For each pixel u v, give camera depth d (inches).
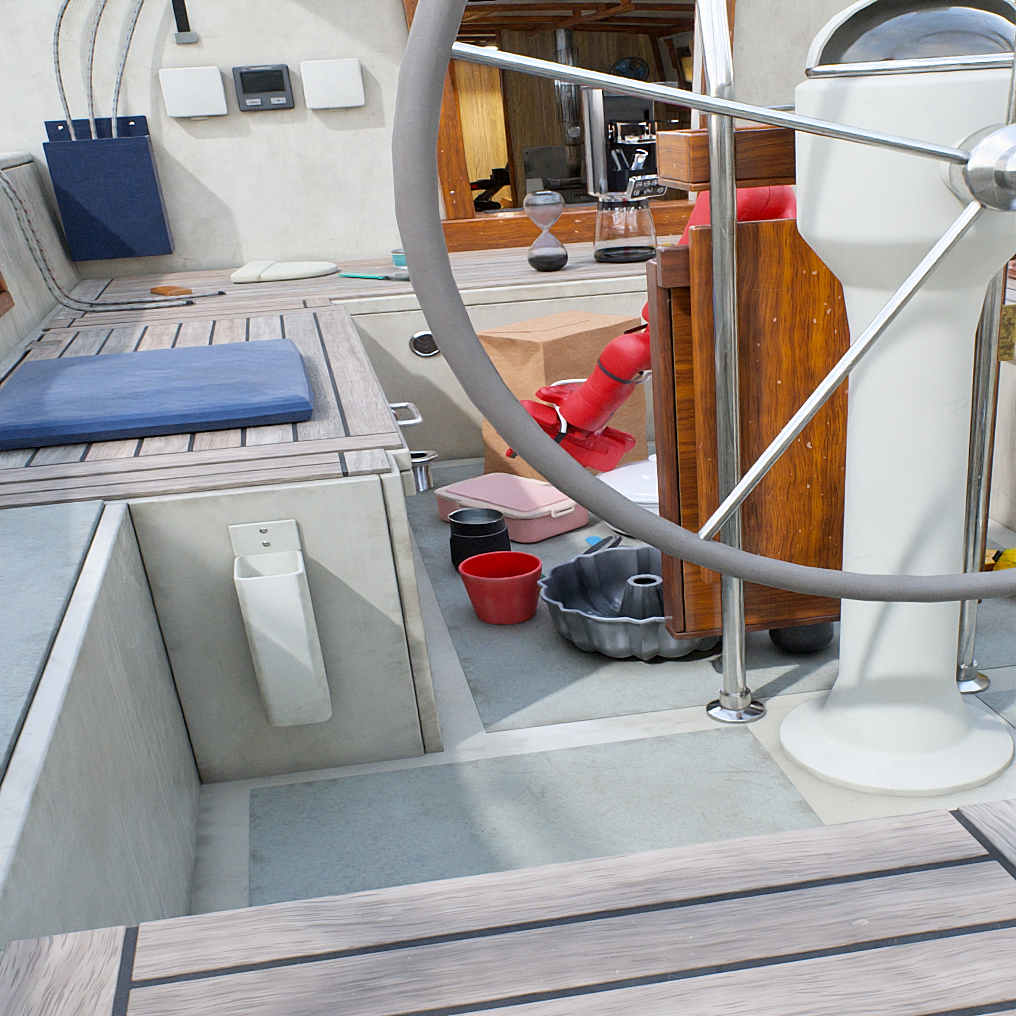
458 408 98.57
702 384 51.28
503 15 191.09
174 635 51.28
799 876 23.22
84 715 34.65
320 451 53.05
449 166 113.47
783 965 20.94
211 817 52.06
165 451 54.38
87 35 105.48
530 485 85.14
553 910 22.67
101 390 59.18
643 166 100.24
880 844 24.02
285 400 57.20
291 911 23.08
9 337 81.48
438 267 35.30
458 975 21.16
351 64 108.73
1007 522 78.77
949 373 45.14
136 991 21.24
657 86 34.82
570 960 21.36
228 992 21.08
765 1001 20.16
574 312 93.20
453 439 99.63
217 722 53.39
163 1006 20.84
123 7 105.01
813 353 51.50
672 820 49.86
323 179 113.64
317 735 54.49
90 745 34.71
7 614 37.78
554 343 84.71
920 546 48.06
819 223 43.02
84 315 92.36
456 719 58.96
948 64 38.83
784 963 20.99
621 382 75.29
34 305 91.48
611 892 23.08
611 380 75.58
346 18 108.19
